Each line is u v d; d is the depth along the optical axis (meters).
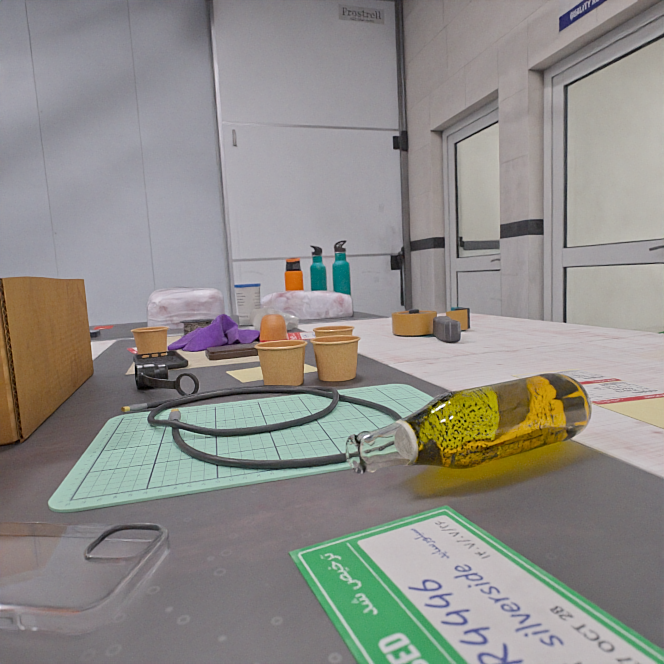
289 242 4.316
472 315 1.513
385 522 0.286
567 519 0.278
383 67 4.418
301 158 4.274
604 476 0.332
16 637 0.206
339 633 0.199
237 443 0.430
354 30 4.304
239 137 4.100
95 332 1.437
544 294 3.105
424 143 4.192
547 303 3.085
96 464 0.397
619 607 0.206
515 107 3.046
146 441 0.449
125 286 4.088
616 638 0.188
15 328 0.472
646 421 0.438
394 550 0.255
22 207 3.807
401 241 4.640
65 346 0.653
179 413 0.507
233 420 0.502
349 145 4.394
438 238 4.205
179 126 4.091
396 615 0.207
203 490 0.340
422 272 4.427
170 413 0.509
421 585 0.225
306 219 4.342
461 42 3.543
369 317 1.627
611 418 0.453
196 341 1.037
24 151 3.774
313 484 0.343
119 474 0.373
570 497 0.304
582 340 0.916
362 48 4.342
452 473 0.349
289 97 4.192
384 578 0.232
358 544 0.262
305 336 1.192
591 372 0.641
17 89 3.721
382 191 4.532
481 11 3.290
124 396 0.647
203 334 1.046
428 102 4.068
